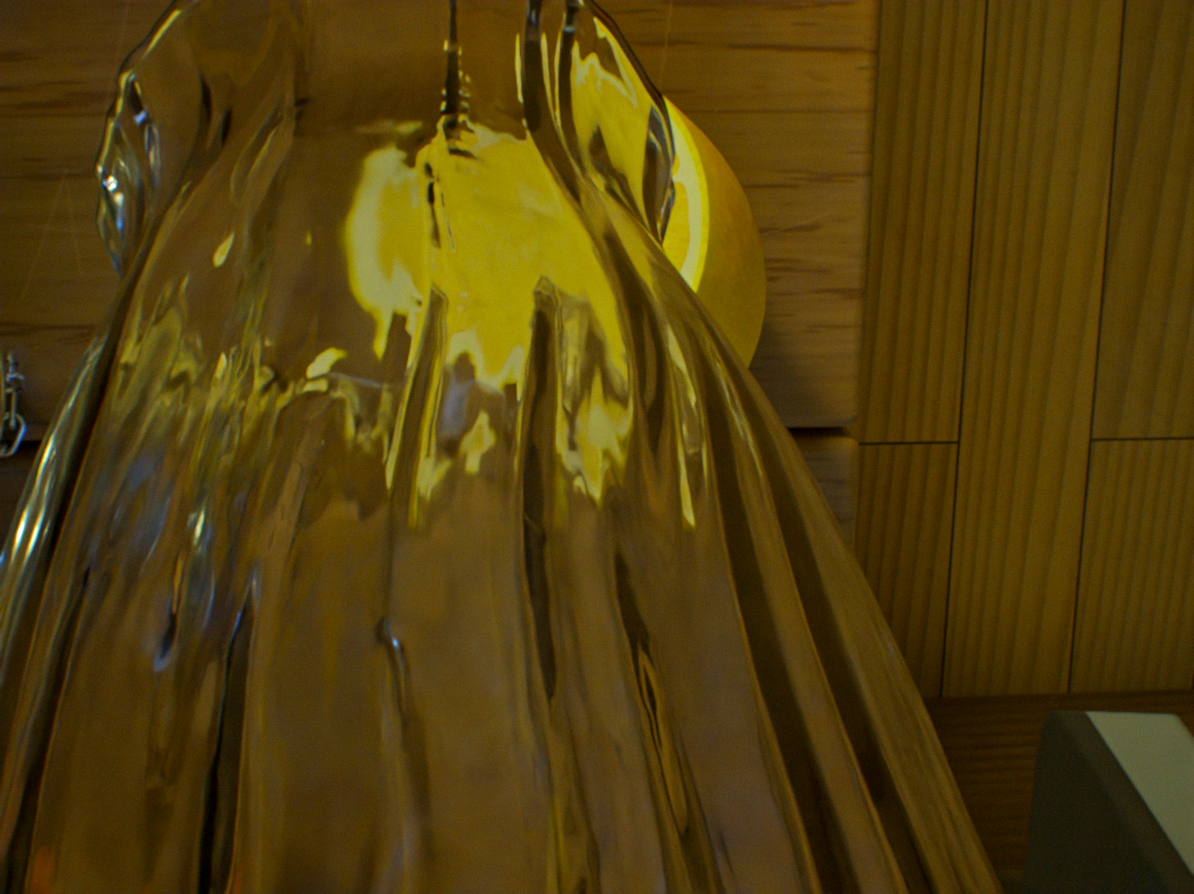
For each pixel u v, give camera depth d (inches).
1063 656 46.02
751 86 17.21
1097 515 45.25
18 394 17.27
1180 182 43.54
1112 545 45.46
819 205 17.51
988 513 44.99
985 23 42.31
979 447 44.60
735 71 17.16
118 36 16.62
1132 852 5.02
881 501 44.69
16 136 16.74
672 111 15.58
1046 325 44.05
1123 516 45.32
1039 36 42.48
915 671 45.76
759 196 17.45
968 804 41.85
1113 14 42.51
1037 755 5.93
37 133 16.75
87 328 17.18
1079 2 42.38
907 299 43.62
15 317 17.10
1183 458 45.11
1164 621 46.04
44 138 16.76
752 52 17.14
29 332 17.15
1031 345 44.13
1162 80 42.96
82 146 16.81
